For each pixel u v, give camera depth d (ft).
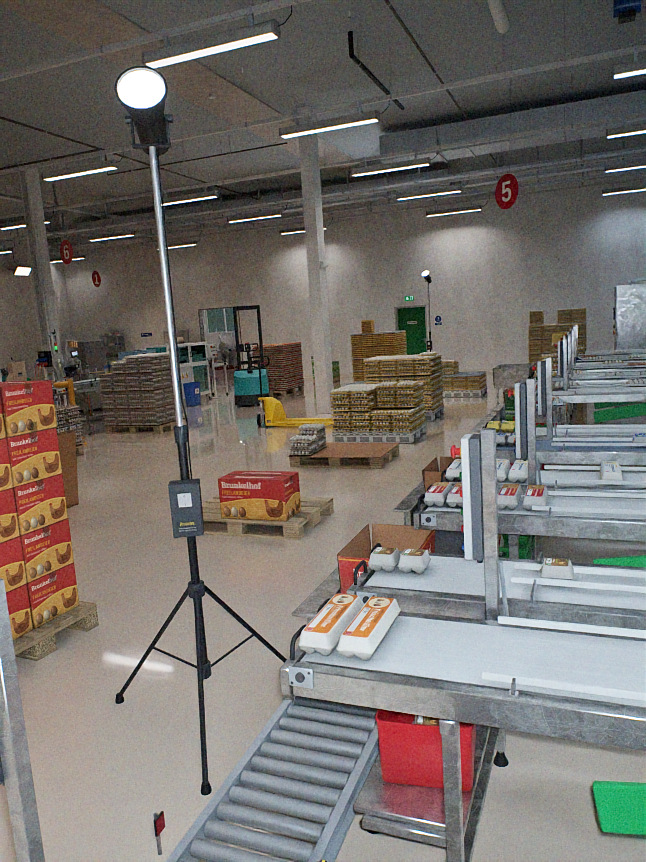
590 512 9.796
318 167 41.267
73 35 28.430
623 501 10.233
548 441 15.235
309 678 5.847
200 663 9.077
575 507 9.714
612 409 22.509
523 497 10.380
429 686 5.488
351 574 9.910
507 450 14.594
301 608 9.612
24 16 26.495
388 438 31.127
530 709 5.177
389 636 6.378
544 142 43.385
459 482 12.049
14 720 4.446
